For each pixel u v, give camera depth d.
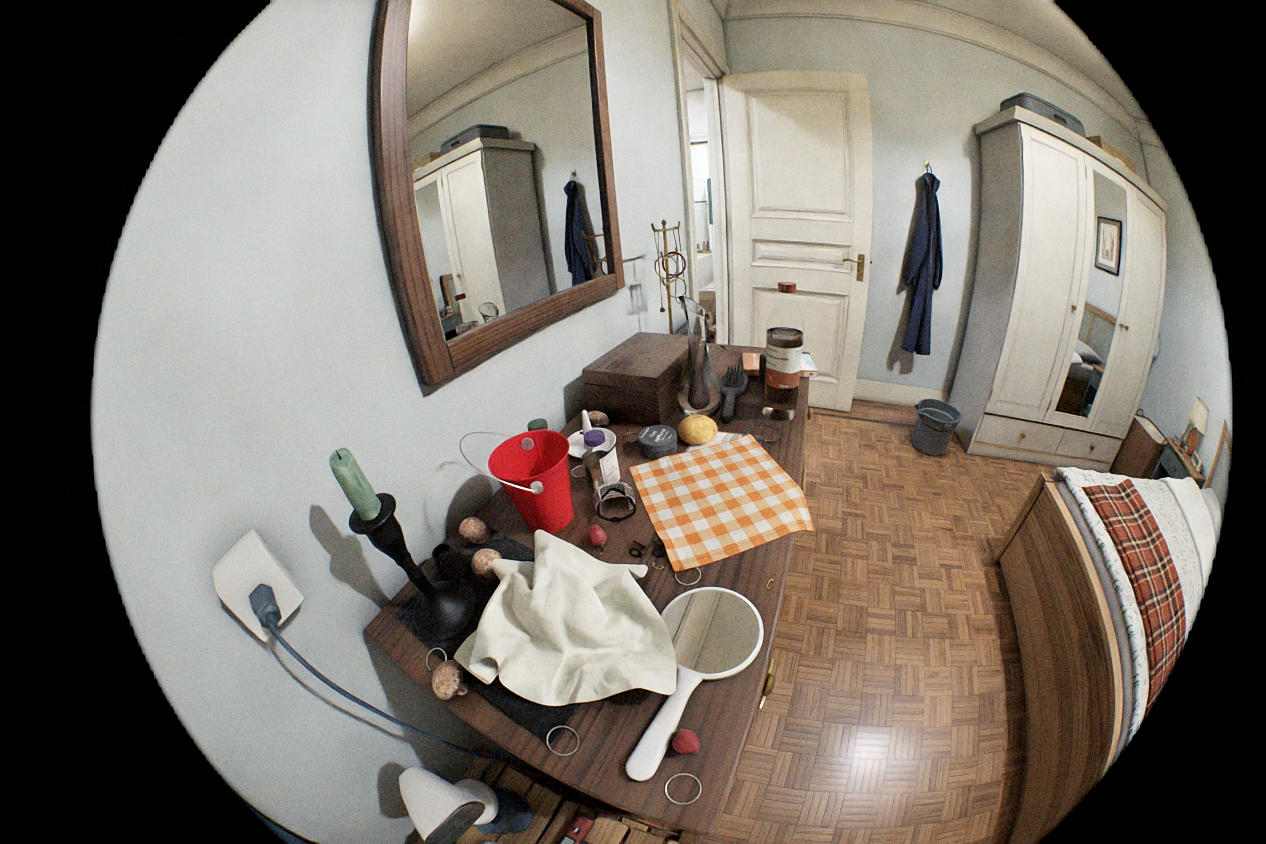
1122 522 0.507
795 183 1.788
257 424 0.226
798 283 2.093
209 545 0.154
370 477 0.376
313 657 0.258
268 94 0.107
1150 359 0.812
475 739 0.525
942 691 0.761
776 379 0.665
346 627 0.319
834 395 2.350
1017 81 0.836
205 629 0.116
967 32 0.794
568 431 0.737
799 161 1.708
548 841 0.321
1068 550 0.655
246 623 0.158
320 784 0.165
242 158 0.124
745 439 0.662
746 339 2.425
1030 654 0.655
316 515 0.299
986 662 0.779
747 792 0.646
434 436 0.475
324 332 0.295
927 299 1.843
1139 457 0.945
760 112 1.627
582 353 0.821
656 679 0.284
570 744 0.246
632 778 0.212
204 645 0.104
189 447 0.142
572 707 0.278
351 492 0.253
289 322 0.250
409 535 0.437
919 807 0.437
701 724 0.263
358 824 0.175
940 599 1.078
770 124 1.648
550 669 0.295
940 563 1.224
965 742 0.563
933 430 1.787
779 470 0.581
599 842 0.330
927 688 0.793
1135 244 0.625
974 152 1.337
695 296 1.482
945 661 0.853
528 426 0.554
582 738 0.252
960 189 1.519
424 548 0.463
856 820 0.481
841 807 0.536
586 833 0.338
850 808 0.523
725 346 1.101
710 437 0.654
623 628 0.342
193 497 0.143
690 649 0.328
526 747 0.238
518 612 0.317
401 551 0.304
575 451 0.663
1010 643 0.794
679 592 0.403
